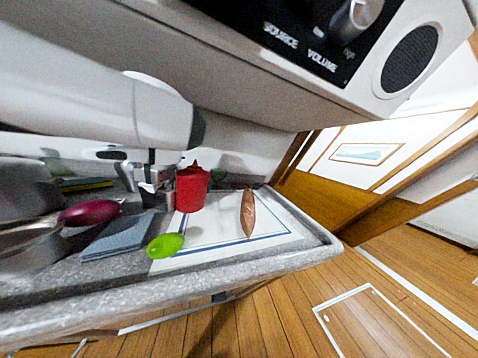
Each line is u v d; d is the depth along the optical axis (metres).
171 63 0.164
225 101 0.271
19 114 0.067
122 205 0.289
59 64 0.064
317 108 0.225
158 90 0.096
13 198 0.184
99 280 0.143
